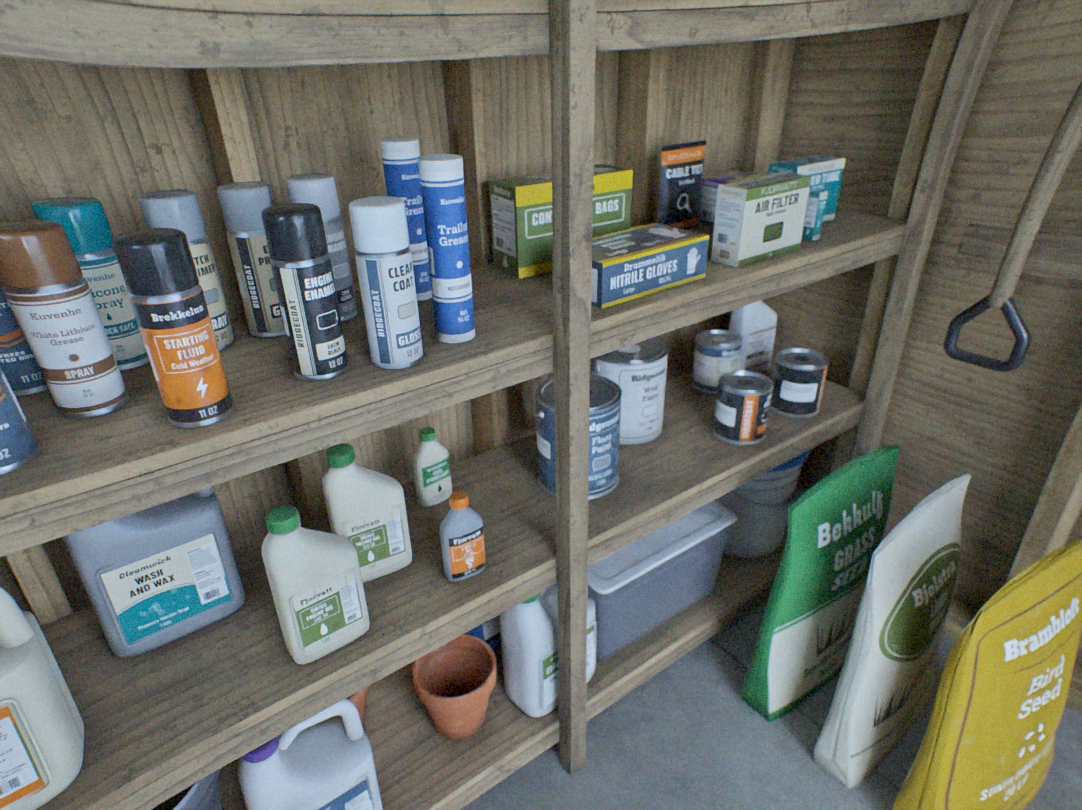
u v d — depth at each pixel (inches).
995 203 55.51
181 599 39.64
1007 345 57.68
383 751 51.52
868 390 62.74
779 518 67.37
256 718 36.15
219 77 37.03
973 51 49.75
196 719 35.89
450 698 48.64
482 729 52.84
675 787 53.53
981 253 53.22
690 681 61.95
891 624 47.25
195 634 40.91
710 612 62.66
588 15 30.60
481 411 58.14
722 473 54.04
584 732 53.22
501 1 29.63
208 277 35.93
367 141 46.16
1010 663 43.36
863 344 63.59
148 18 23.17
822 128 64.41
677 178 53.74
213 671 38.49
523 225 45.75
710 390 65.71
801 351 62.20
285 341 38.35
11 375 32.73
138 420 30.73
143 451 28.39
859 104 61.25
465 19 29.01
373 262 32.24
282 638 40.38
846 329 68.37
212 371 29.61
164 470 28.61
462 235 35.27
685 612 62.72
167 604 39.27
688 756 55.71
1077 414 52.52
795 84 65.28
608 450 50.16
